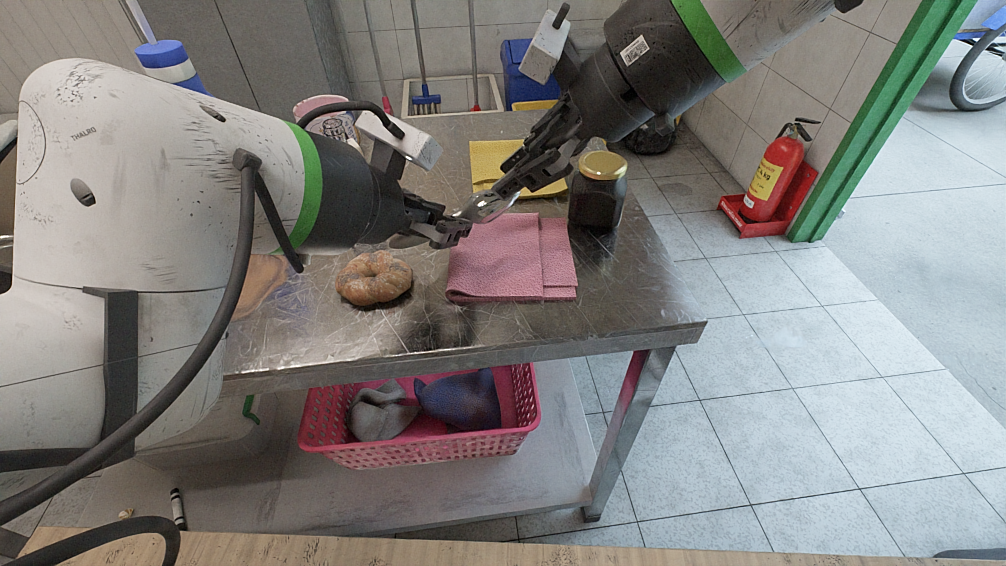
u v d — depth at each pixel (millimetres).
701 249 1817
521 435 942
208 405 298
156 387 253
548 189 711
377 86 2484
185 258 256
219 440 948
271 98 2022
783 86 1801
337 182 336
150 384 249
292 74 1962
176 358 261
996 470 1181
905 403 1321
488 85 2509
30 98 222
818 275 1703
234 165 267
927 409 1307
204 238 264
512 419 1125
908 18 1293
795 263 1751
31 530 1106
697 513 1115
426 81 2450
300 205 312
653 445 1240
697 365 1423
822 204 1705
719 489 1155
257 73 1942
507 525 1101
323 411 999
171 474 1041
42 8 2132
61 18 2168
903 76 1365
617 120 376
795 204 1784
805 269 1727
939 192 2079
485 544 480
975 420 1281
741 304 1604
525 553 474
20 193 229
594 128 384
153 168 237
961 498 1133
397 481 1023
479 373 1080
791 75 1753
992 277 1684
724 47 309
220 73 1923
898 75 1360
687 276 1708
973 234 1863
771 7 287
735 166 2162
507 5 2283
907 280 1679
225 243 283
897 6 1320
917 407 1311
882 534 1077
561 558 470
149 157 235
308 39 1874
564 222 642
